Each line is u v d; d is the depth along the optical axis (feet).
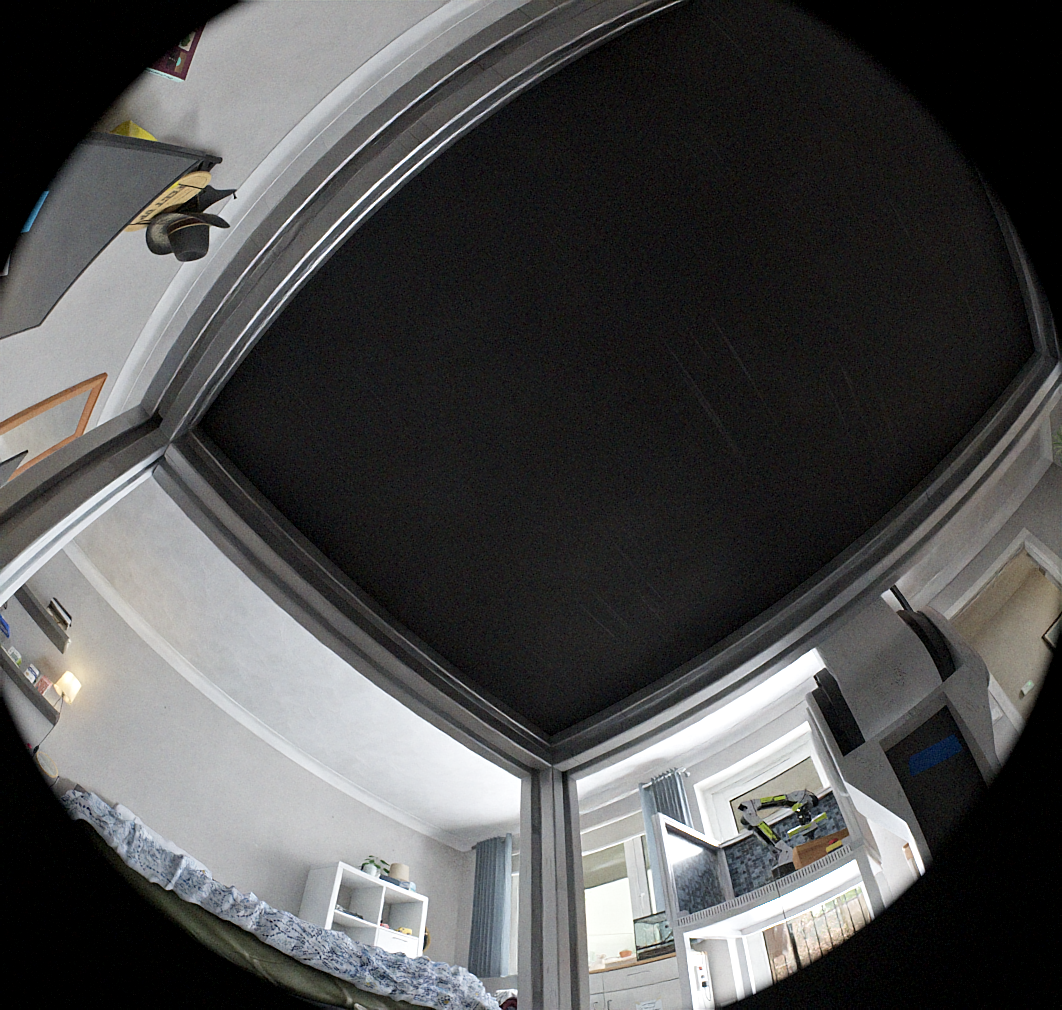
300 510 1.375
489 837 11.635
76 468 0.816
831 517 1.369
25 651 5.516
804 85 0.832
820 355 1.163
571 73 0.884
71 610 7.146
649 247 1.074
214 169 4.219
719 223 1.037
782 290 1.097
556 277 1.112
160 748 7.240
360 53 4.139
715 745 9.682
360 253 1.083
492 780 10.317
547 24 0.736
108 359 5.440
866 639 1.403
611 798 10.446
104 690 6.877
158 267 4.946
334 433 1.277
